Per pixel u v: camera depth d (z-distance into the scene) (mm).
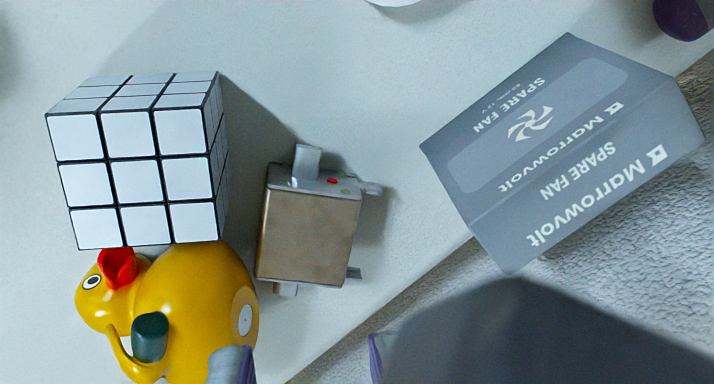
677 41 289
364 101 286
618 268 300
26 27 257
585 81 238
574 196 218
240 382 171
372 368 184
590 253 320
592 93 228
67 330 323
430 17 272
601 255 314
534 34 280
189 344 256
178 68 271
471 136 267
